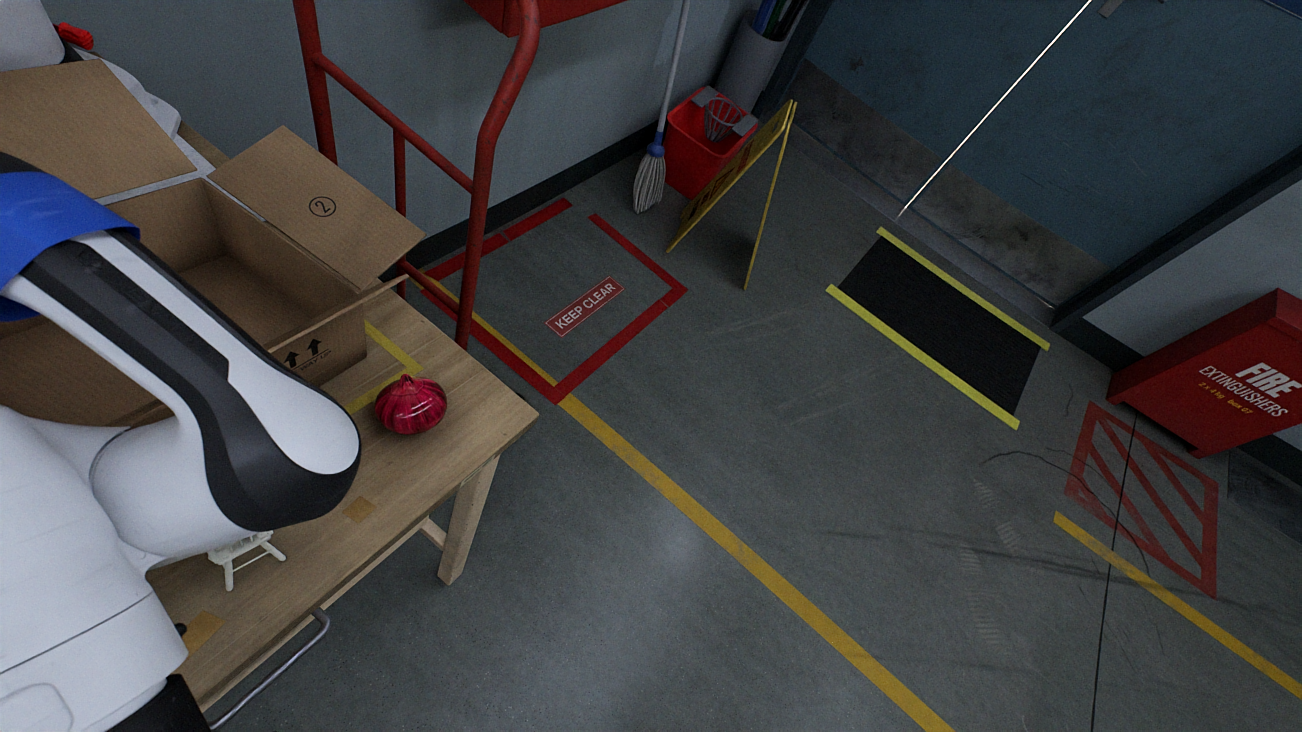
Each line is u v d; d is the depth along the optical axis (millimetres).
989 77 2743
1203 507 2627
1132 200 2729
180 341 397
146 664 391
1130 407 2859
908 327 2675
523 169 2060
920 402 2440
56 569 373
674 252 2435
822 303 2578
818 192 3029
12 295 373
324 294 804
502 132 1843
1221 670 2191
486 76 1643
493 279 2044
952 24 2717
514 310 2004
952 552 2081
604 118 2280
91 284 377
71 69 710
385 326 899
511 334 1948
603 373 1988
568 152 2226
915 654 1830
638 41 2138
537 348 1952
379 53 1354
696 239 2526
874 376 2436
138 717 388
